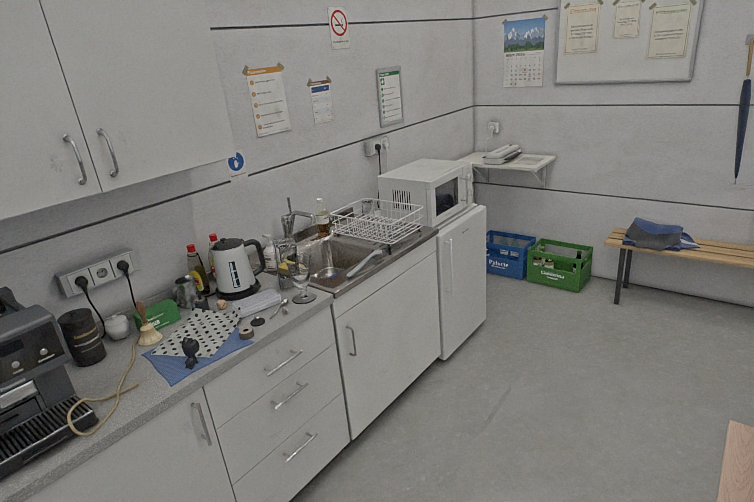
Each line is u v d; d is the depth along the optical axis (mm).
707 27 2769
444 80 3426
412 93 3151
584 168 3481
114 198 1795
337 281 2020
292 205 2500
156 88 1528
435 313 2670
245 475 1754
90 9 1346
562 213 3705
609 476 2071
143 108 1508
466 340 3097
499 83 3636
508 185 3920
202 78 1644
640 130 3171
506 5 3401
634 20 2960
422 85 3224
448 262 2661
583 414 2416
